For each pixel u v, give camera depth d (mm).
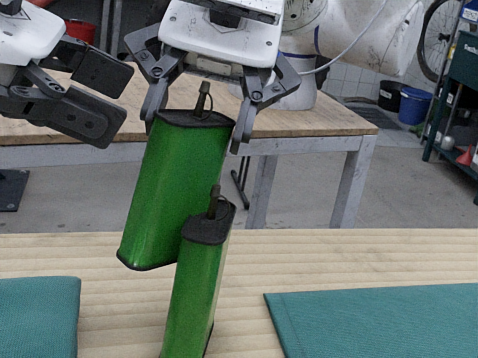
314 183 2836
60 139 762
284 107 1082
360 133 1081
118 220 2126
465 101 3581
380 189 2948
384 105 4550
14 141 731
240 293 545
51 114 336
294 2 642
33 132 746
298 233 680
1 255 528
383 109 4567
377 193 2888
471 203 3039
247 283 563
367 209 2679
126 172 2516
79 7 3705
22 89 313
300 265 614
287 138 986
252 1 417
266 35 455
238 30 450
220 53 435
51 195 2201
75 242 570
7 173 2277
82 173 2423
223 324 499
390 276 633
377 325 537
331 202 2666
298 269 606
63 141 766
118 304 496
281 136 974
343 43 1004
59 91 331
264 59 442
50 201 2158
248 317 515
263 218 1502
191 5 451
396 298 586
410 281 632
